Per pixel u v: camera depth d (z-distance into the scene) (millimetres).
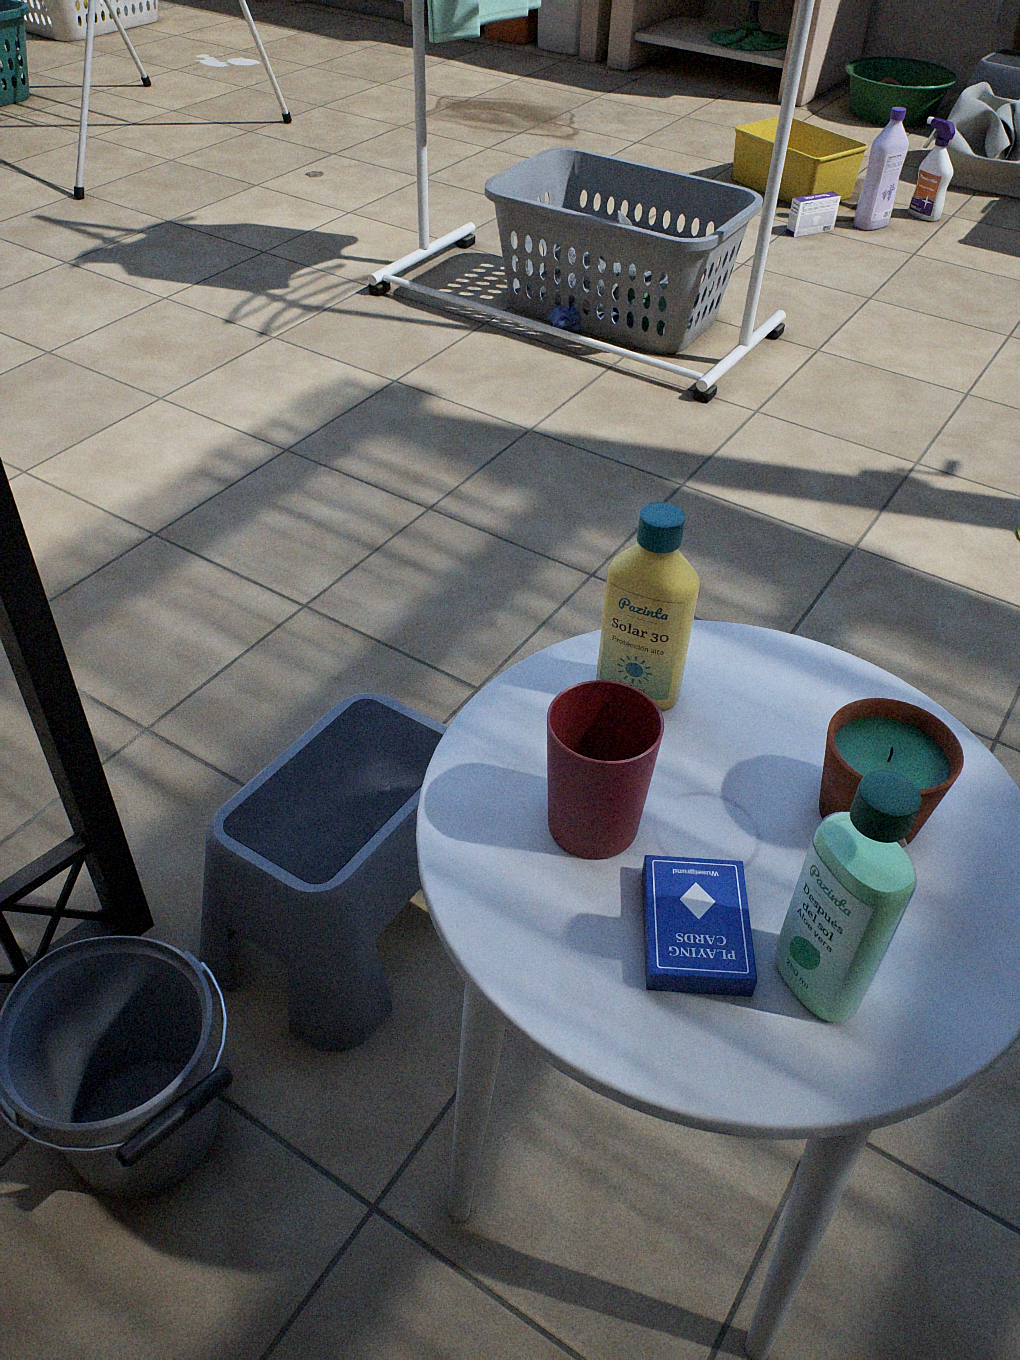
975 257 2840
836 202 2893
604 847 751
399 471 2026
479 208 2988
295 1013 1177
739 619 1743
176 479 1986
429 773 816
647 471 2051
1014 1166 1119
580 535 1896
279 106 3589
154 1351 976
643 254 2244
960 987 697
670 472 2051
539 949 708
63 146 3251
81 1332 985
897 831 572
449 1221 1064
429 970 1265
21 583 914
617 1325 1002
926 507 1990
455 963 711
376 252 2752
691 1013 678
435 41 2120
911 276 2740
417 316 2496
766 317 2545
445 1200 1078
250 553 1832
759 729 859
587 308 2414
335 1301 1010
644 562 786
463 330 2452
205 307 2498
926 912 738
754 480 2039
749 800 806
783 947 684
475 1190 1086
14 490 1945
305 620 1710
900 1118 644
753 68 4088
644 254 2242
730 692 889
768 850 772
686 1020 674
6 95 3496
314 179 3112
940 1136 1140
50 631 960
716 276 2354
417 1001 1236
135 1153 917
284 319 2466
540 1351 985
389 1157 1107
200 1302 1006
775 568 1844
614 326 2403
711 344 2437
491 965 699
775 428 2179
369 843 1119
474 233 2859
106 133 3346
